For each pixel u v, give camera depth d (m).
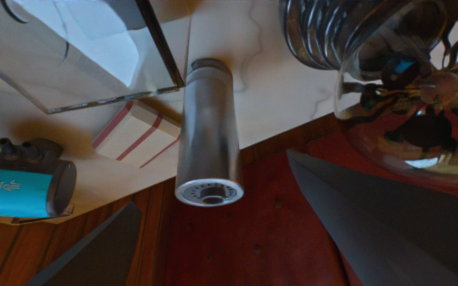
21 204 0.205
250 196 0.629
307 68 0.190
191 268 0.629
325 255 0.459
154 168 0.320
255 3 0.145
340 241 0.070
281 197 0.574
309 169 0.072
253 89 0.206
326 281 0.437
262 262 0.525
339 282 0.427
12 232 0.457
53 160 0.231
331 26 0.116
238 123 0.246
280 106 0.227
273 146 0.737
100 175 0.328
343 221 0.060
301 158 0.082
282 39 0.167
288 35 0.145
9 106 0.206
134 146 0.235
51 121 0.226
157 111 0.212
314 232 0.491
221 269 0.576
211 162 0.119
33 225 0.489
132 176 0.337
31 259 0.467
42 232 0.499
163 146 0.238
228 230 0.618
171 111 0.224
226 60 0.179
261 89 0.207
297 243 0.500
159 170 0.326
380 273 0.051
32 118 0.221
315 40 0.135
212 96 0.150
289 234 0.519
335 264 0.446
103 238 0.086
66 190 0.240
